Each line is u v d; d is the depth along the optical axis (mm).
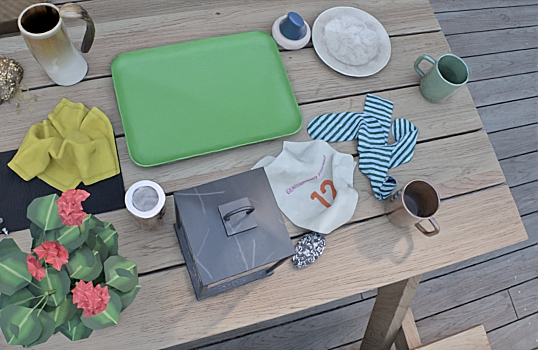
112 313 615
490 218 1015
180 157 915
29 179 854
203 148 940
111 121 930
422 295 1704
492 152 1074
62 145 835
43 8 809
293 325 1586
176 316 832
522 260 1828
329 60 1052
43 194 856
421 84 1078
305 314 1606
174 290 847
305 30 1035
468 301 1729
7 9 1284
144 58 980
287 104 1007
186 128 949
